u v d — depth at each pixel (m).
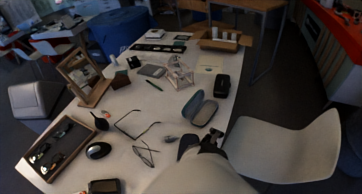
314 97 1.490
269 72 1.877
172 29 3.100
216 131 0.322
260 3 1.146
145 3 3.605
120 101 0.882
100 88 0.958
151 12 3.783
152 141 0.687
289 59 1.998
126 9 1.854
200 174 0.090
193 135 0.628
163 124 0.739
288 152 0.779
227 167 0.163
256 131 0.930
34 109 1.037
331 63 1.172
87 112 0.862
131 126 0.757
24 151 1.580
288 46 2.223
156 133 0.712
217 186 0.083
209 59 1.025
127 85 0.965
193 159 0.109
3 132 1.844
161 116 0.772
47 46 1.946
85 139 0.731
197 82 0.894
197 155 0.202
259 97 1.638
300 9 2.082
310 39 1.735
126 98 0.891
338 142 0.477
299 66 1.870
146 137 0.705
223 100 0.780
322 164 0.485
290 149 0.785
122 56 1.211
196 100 0.751
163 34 1.315
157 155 0.638
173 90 0.879
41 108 1.029
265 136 0.896
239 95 1.704
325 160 0.485
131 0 4.171
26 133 1.773
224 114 0.724
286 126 1.342
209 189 0.081
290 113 1.427
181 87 0.873
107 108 0.860
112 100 0.897
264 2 1.165
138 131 0.733
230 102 0.765
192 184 0.084
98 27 1.581
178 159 0.569
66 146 0.715
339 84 1.016
